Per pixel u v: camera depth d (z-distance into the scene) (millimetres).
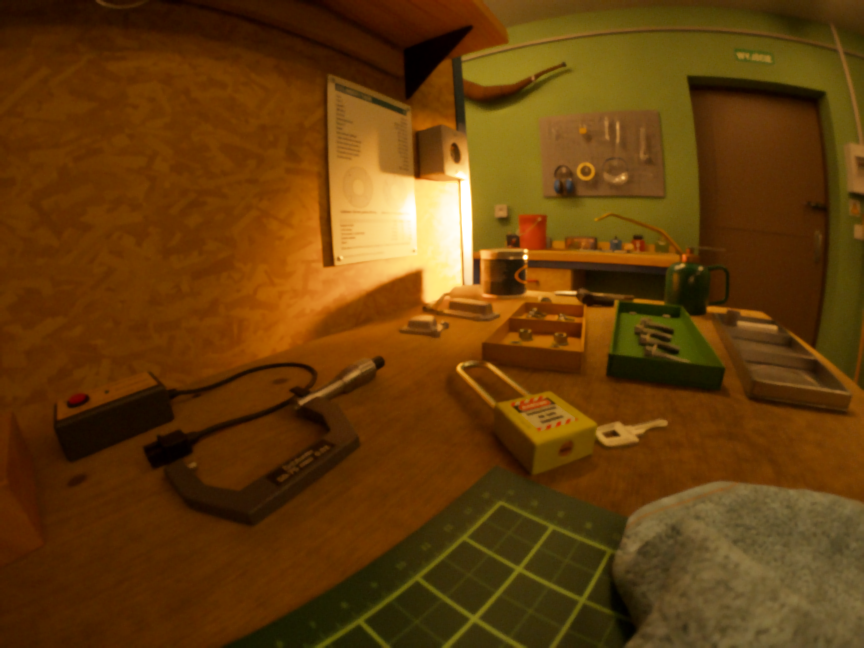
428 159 521
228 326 307
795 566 50
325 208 395
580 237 1910
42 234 148
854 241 922
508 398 231
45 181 141
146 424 180
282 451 175
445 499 139
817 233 1177
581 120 1814
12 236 125
